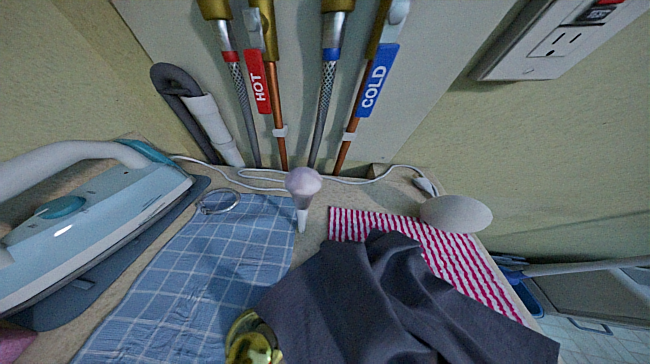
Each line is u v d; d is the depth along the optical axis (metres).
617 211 0.356
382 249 0.169
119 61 0.248
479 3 0.137
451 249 0.196
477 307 0.151
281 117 0.252
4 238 0.150
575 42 0.136
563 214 0.399
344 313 0.134
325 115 0.229
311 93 0.229
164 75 0.212
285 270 0.185
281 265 0.190
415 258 0.182
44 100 0.205
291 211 0.250
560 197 0.348
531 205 0.389
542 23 0.131
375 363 0.109
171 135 0.381
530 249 0.640
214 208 0.260
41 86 0.201
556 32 0.133
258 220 0.230
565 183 0.311
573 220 0.415
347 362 0.127
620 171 0.268
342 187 0.292
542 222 0.449
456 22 0.149
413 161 0.328
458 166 0.319
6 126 0.183
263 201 0.269
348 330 0.130
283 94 0.238
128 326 0.149
